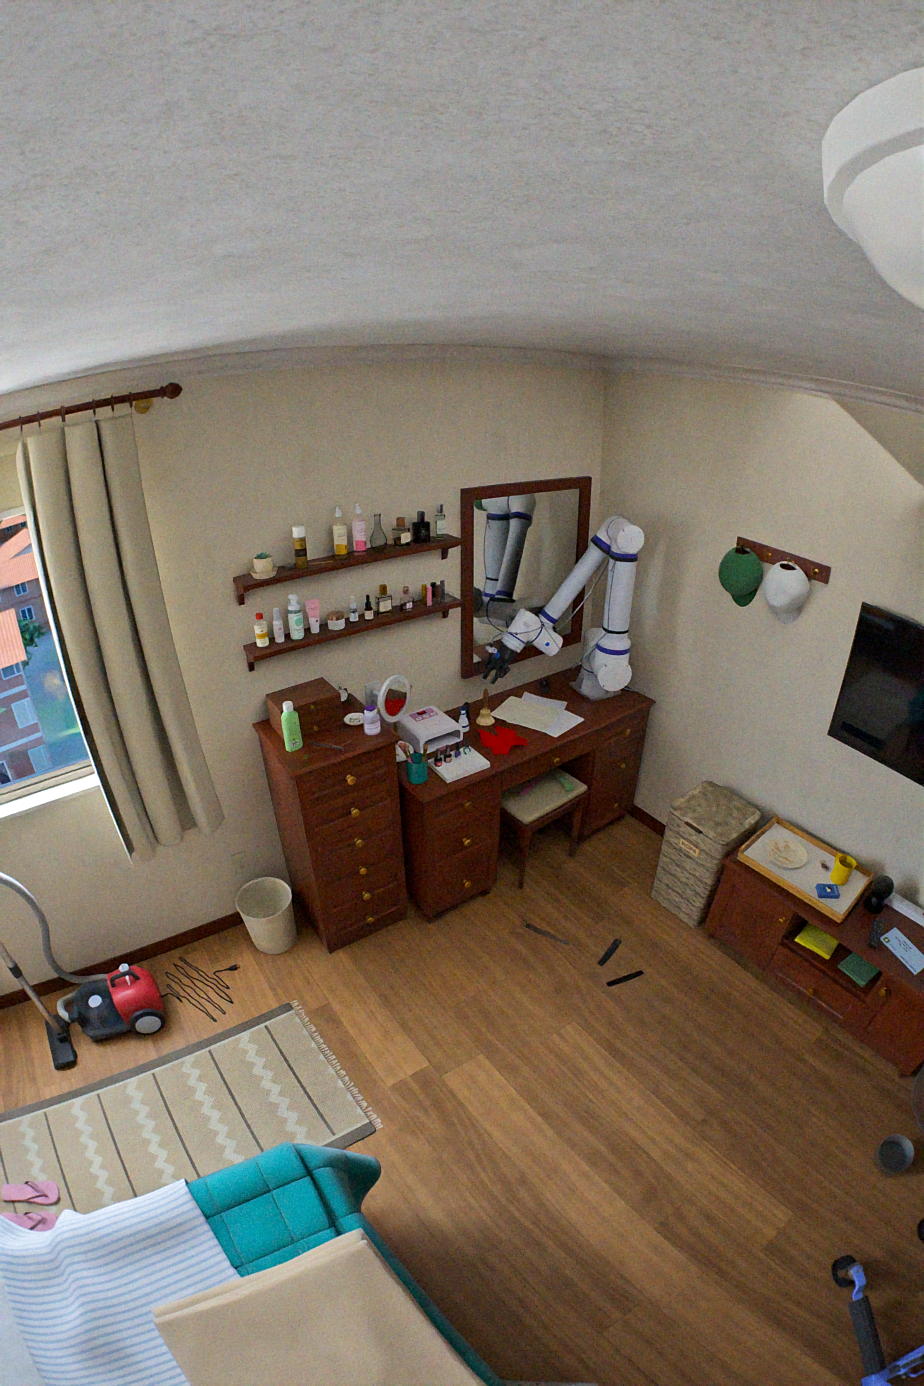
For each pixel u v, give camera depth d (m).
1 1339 0.588
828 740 2.255
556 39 0.123
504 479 2.590
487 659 2.756
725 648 2.593
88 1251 0.902
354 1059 2.110
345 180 0.282
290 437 1.999
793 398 1.942
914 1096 1.617
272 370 1.856
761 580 2.322
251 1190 1.170
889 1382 0.661
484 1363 0.828
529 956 2.571
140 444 1.711
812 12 0.073
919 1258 1.058
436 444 2.337
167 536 1.893
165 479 1.810
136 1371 0.646
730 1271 1.255
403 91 0.168
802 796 2.424
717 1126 1.772
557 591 2.761
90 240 0.298
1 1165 1.412
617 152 0.229
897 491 1.726
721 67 0.123
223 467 1.909
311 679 2.447
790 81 0.119
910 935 1.870
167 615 1.840
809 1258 1.219
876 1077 1.801
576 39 0.122
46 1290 0.777
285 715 2.118
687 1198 1.536
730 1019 2.191
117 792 1.885
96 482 1.483
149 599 1.750
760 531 2.272
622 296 0.745
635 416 2.601
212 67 0.125
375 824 2.395
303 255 0.482
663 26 0.104
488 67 0.148
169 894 2.422
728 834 2.404
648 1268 1.324
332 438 2.089
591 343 1.797
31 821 1.938
